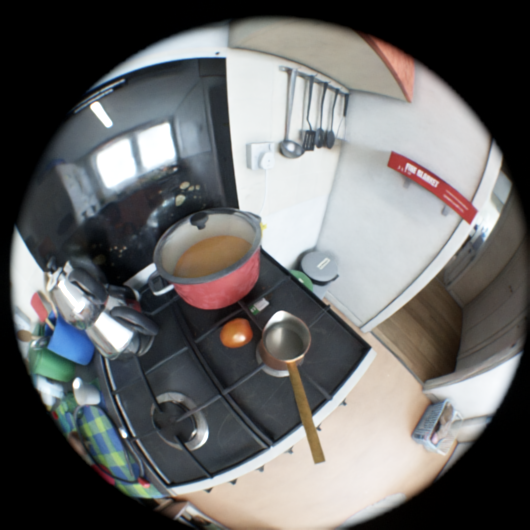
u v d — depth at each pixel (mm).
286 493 375
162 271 240
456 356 866
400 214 570
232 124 293
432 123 174
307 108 334
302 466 556
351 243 918
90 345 225
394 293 809
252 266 301
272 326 237
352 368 260
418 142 293
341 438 681
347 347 314
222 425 211
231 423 216
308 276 988
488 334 472
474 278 955
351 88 294
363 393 889
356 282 1042
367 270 915
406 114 238
